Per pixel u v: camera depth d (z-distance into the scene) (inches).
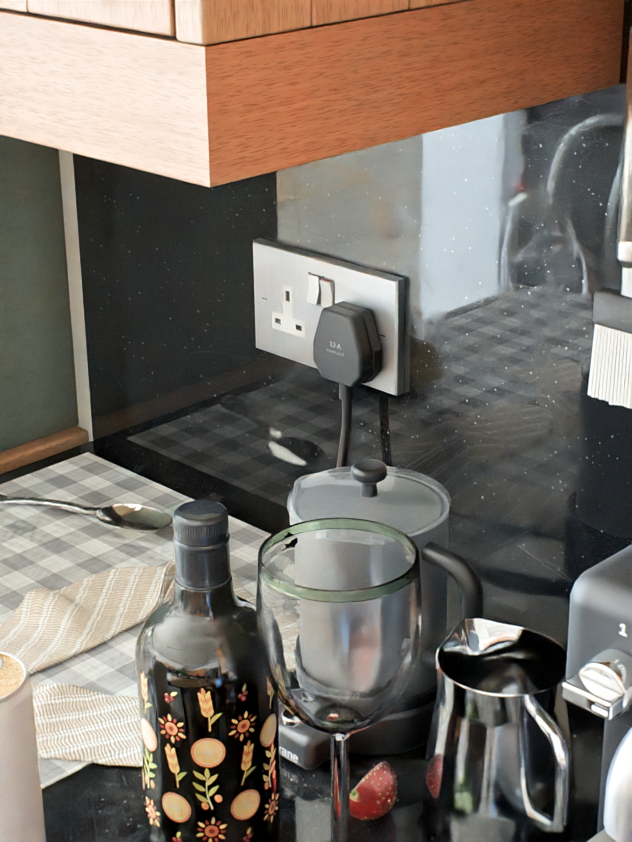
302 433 49.00
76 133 31.56
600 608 27.92
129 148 30.52
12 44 32.22
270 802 34.85
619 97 37.52
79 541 49.80
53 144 32.20
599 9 36.12
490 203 41.18
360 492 38.68
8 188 53.96
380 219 44.10
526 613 44.44
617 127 37.80
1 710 31.21
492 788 34.76
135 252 52.33
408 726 38.87
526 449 42.71
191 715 33.14
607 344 34.14
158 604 45.20
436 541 37.94
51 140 32.21
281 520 50.93
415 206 43.05
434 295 43.48
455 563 37.05
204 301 50.53
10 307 55.33
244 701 33.28
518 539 43.86
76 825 36.78
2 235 54.30
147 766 34.53
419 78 32.44
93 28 30.25
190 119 29.03
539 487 42.77
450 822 35.52
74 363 58.07
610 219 38.69
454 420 44.29
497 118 40.24
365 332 44.64
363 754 39.00
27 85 32.26
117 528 49.89
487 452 43.75
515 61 34.48
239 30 28.69
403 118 32.42
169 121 29.46
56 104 31.75
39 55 31.69
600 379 34.52
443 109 33.22
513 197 40.60
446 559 37.17
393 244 44.03
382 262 44.52
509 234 41.03
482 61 33.70
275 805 35.14
